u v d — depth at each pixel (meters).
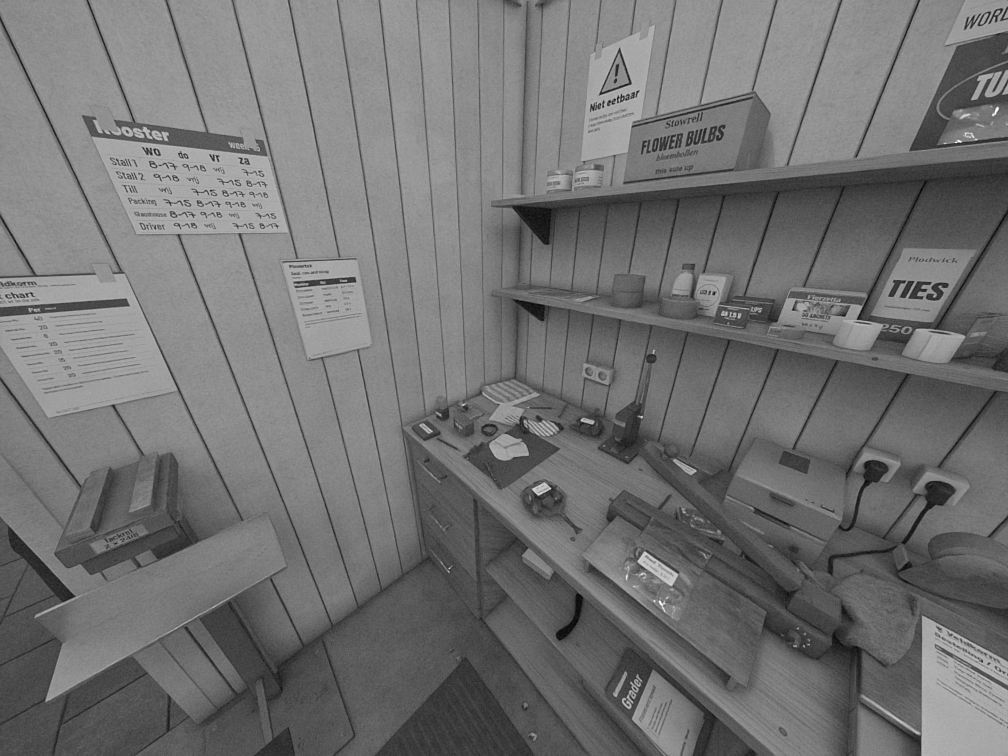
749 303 0.835
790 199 0.784
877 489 0.816
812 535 0.721
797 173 0.605
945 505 0.738
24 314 0.619
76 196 0.619
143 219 0.684
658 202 0.999
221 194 0.752
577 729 1.046
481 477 1.031
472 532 1.138
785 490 0.749
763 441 0.929
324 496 1.188
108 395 0.730
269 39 0.728
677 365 1.100
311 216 0.889
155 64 0.632
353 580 1.414
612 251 1.153
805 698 0.535
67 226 0.622
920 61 0.602
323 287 0.962
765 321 0.824
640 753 0.997
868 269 0.723
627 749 1.005
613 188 0.863
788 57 0.721
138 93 0.629
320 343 1.006
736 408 1.002
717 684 0.552
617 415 1.074
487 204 1.273
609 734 1.035
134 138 0.642
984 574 0.626
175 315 0.765
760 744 0.489
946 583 0.666
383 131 0.943
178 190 0.705
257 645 1.098
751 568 0.679
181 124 0.679
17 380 0.639
